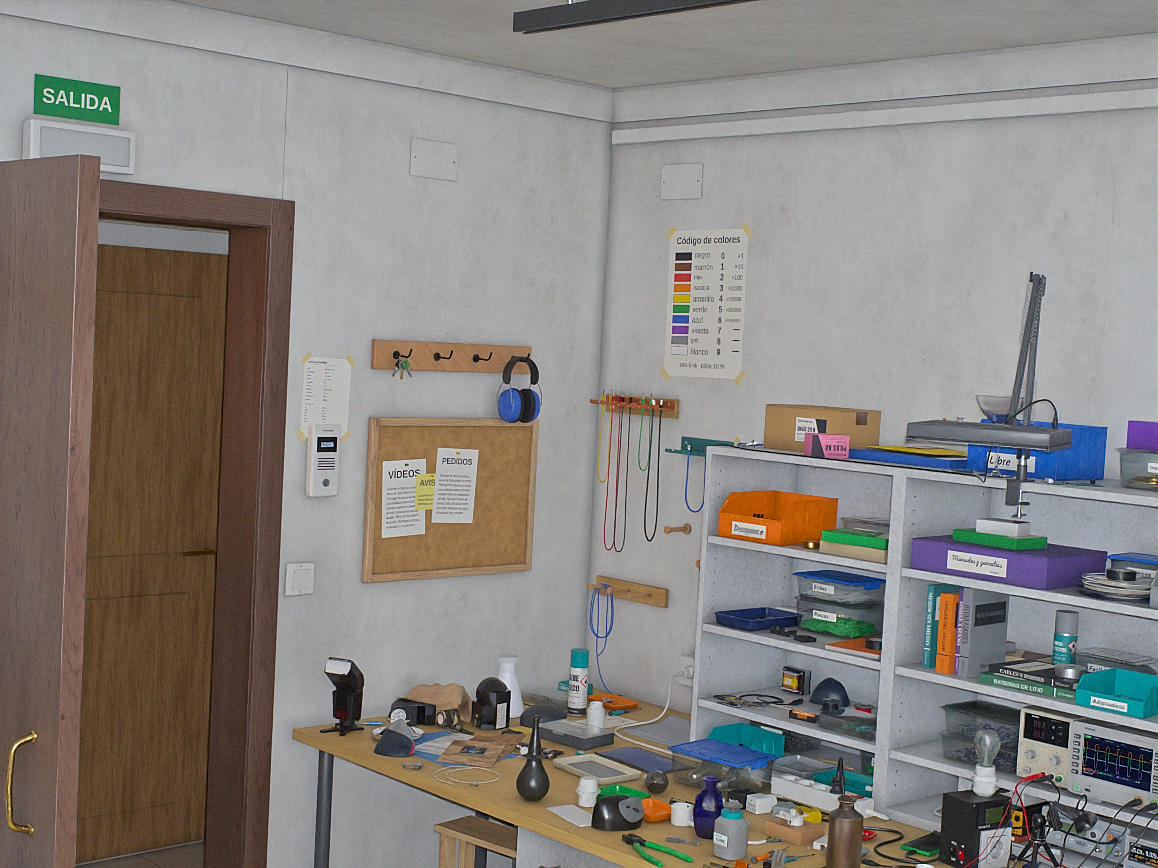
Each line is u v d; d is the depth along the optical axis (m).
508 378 4.709
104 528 5.378
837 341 4.381
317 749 4.441
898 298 4.238
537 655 4.962
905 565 3.792
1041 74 3.908
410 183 4.501
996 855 3.474
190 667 5.644
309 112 4.263
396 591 4.580
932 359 4.163
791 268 4.495
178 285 5.497
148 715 5.543
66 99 3.809
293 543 4.336
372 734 4.284
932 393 4.163
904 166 4.224
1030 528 3.931
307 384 4.324
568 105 4.840
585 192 4.944
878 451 4.007
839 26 3.755
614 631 4.999
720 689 4.300
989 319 4.042
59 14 3.766
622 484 4.973
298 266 4.278
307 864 4.449
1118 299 3.792
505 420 4.729
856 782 4.016
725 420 4.671
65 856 2.731
